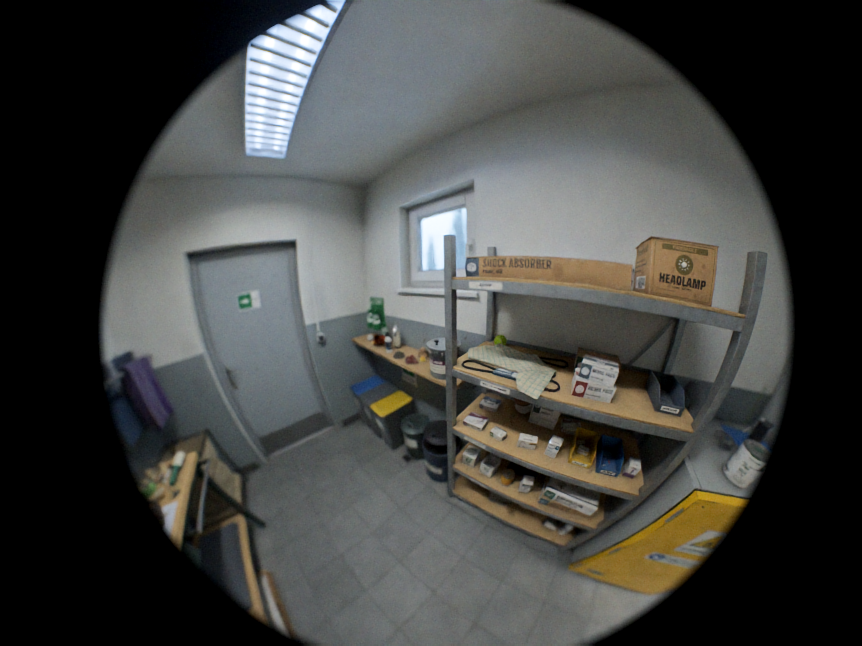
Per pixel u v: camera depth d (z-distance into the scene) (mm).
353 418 1930
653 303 278
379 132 745
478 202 889
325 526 719
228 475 592
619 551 239
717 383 165
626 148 342
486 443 746
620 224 497
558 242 704
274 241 1057
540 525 714
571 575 375
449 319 705
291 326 1382
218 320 812
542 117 495
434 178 1011
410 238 1421
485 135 710
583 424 752
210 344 758
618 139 344
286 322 1337
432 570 551
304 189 1081
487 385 666
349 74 285
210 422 670
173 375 452
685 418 250
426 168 1023
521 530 729
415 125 727
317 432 1658
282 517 652
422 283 1452
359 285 1803
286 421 1359
